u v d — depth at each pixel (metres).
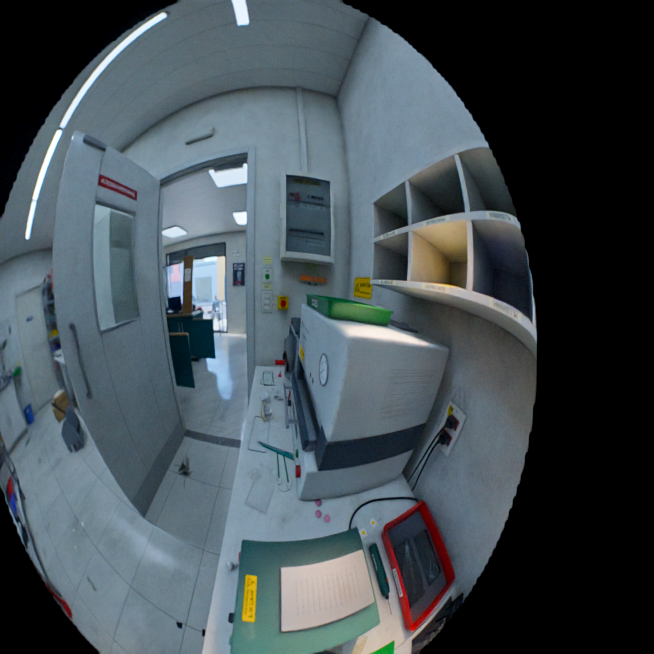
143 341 0.891
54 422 0.811
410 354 0.196
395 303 0.469
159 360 1.086
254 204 0.819
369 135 0.345
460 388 0.160
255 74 0.370
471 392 0.118
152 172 0.734
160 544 0.579
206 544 0.676
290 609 0.099
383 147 0.297
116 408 0.627
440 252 0.174
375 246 0.343
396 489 0.288
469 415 0.115
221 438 1.519
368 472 0.291
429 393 0.211
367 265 0.659
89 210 0.298
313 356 0.407
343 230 0.813
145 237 0.776
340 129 0.554
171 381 1.315
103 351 0.545
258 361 1.138
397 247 0.298
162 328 1.113
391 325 0.323
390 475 0.297
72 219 0.216
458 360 0.173
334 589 0.110
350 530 0.197
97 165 0.229
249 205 0.822
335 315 0.304
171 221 2.750
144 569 0.392
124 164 0.400
